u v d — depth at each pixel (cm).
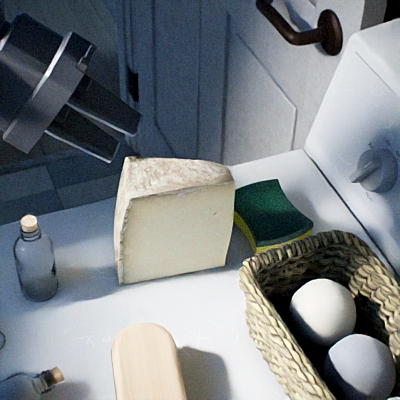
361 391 74.3
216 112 169.1
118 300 88.3
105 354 83.4
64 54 62.8
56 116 68.8
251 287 78.8
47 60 63.9
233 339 84.9
